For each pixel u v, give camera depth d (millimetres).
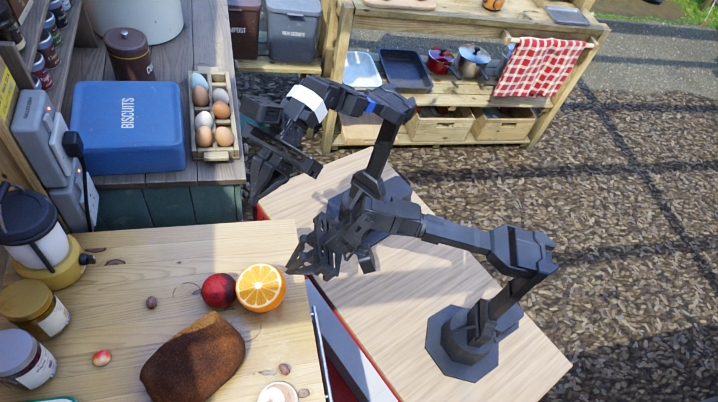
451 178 2590
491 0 2007
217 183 1102
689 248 2707
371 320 1169
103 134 985
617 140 3195
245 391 831
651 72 3921
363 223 776
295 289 972
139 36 1131
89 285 878
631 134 3283
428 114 2746
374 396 1524
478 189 2588
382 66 2418
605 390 2025
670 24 4634
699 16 4931
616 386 2050
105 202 1079
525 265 806
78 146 820
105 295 874
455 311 1231
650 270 2525
